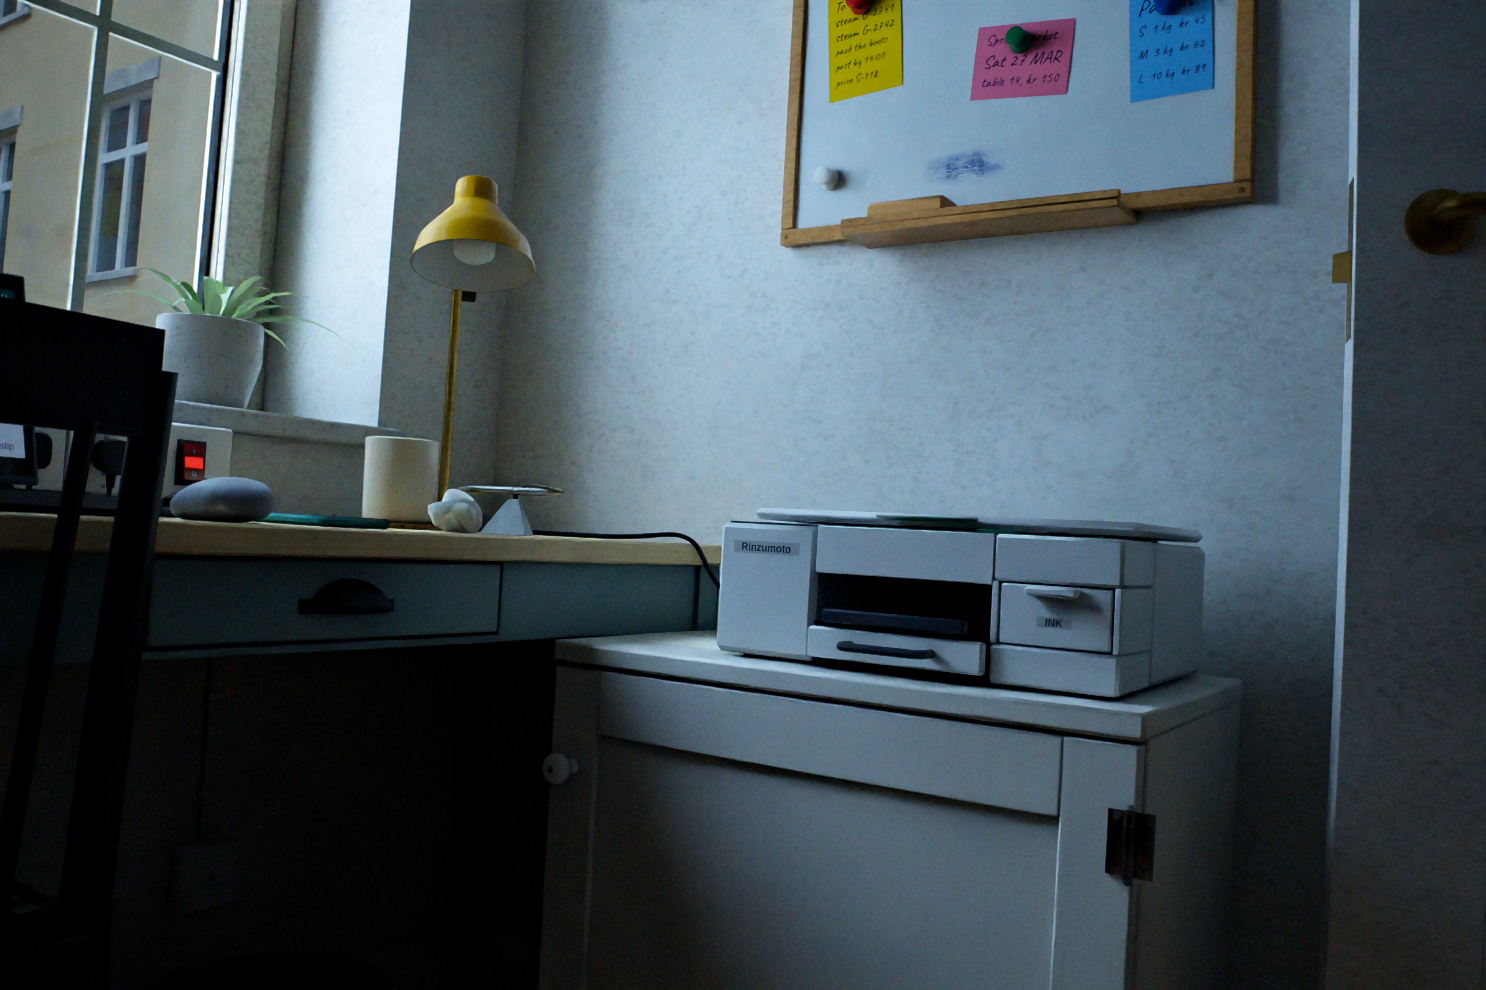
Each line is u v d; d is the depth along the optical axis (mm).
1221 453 1254
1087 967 911
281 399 1790
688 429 1647
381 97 1707
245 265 1755
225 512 969
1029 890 948
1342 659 911
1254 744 1216
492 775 1811
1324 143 1215
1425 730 889
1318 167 1217
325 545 1015
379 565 1101
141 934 1384
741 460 1595
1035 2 1388
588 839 1195
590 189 1778
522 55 1876
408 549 1091
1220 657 1241
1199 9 1280
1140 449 1302
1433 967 877
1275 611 1214
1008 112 1399
